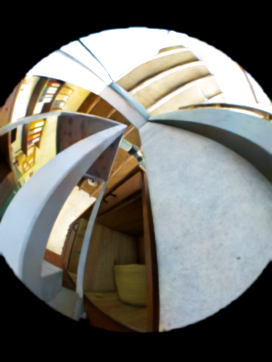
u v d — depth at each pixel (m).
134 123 1.334
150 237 0.246
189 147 0.220
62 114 0.265
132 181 0.517
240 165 0.084
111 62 0.321
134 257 0.660
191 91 1.224
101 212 0.571
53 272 0.060
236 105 0.166
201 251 0.073
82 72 0.275
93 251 0.456
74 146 0.071
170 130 0.398
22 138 0.446
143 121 1.311
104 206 0.595
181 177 0.185
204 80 0.789
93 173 0.550
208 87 0.951
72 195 2.966
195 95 1.279
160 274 0.084
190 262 0.072
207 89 1.014
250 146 0.050
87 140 0.092
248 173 0.066
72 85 0.635
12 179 0.302
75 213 2.683
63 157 0.054
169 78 1.071
